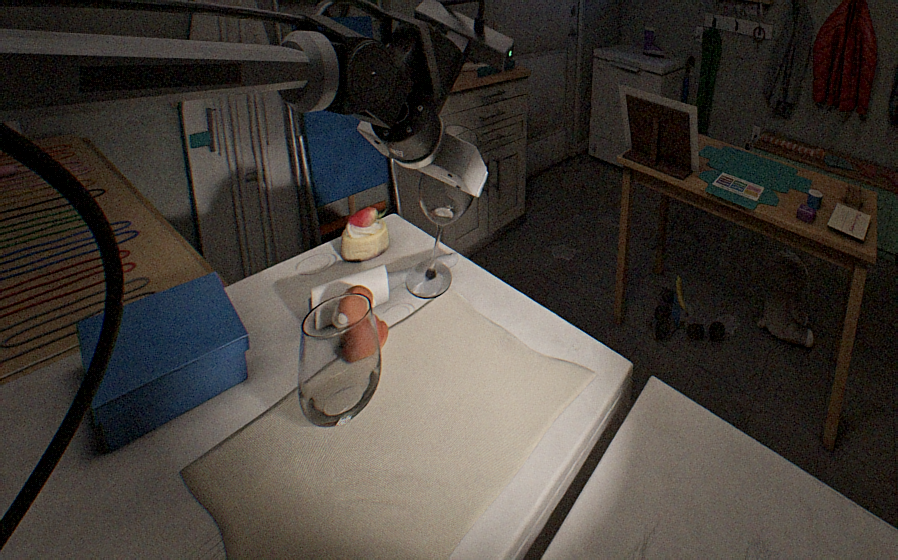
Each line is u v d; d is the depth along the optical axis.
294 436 0.526
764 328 2.326
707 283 2.600
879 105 3.319
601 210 3.190
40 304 0.769
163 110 1.588
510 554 0.461
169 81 0.264
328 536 0.445
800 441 1.773
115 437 0.486
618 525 0.489
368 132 0.498
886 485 1.659
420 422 0.561
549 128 3.613
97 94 0.236
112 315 0.255
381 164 2.148
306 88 0.346
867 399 2.004
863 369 2.162
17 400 0.521
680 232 3.067
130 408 0.493
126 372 0.504
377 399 0.581
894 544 0.509
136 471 0.473
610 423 0.645
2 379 0.647
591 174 3.698
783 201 1.832
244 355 0.575
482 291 0.787
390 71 0.411
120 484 0.461
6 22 1.272
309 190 1.861
